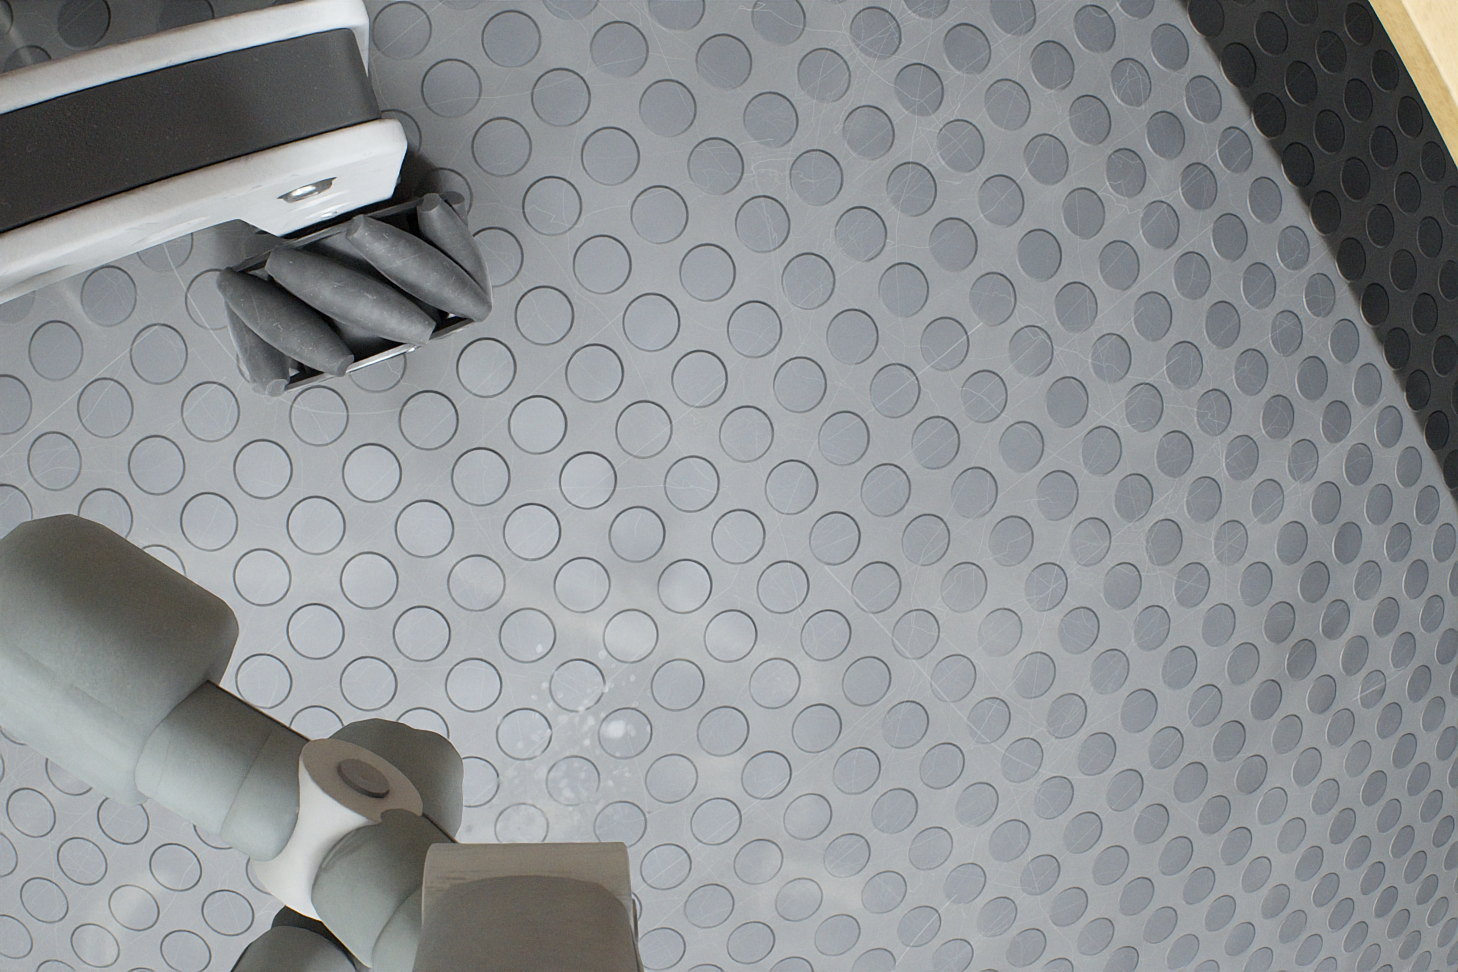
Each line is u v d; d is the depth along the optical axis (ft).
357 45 0.844
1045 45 1.868
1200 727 2.167
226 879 1.703
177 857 1.676
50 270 0.765
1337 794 2.316
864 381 1.868
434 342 1.679
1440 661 2.352
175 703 0.341
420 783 0.524
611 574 1.803
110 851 1.644
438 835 0.358
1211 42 1.956
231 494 1.629
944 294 1.883
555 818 1.836
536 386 1.729
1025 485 1.975
